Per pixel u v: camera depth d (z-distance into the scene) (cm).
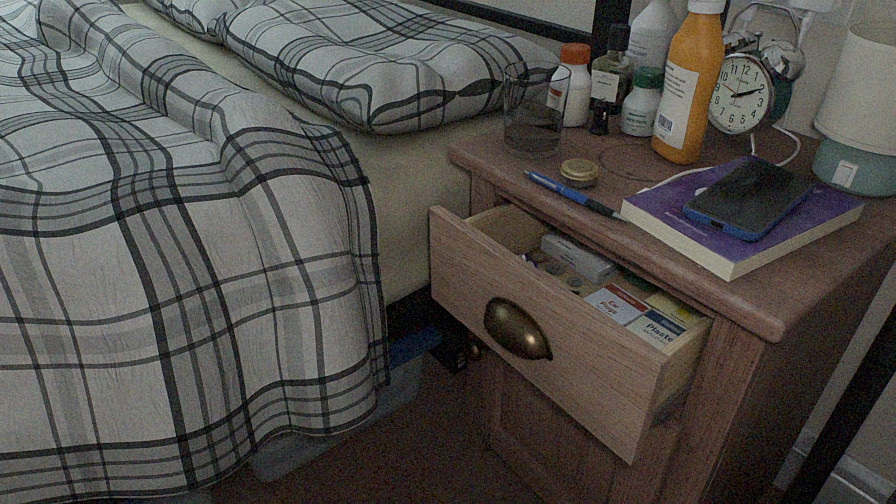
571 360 56.6
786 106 66.2
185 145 74.3
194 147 73.6
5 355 52.9
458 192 84.6
